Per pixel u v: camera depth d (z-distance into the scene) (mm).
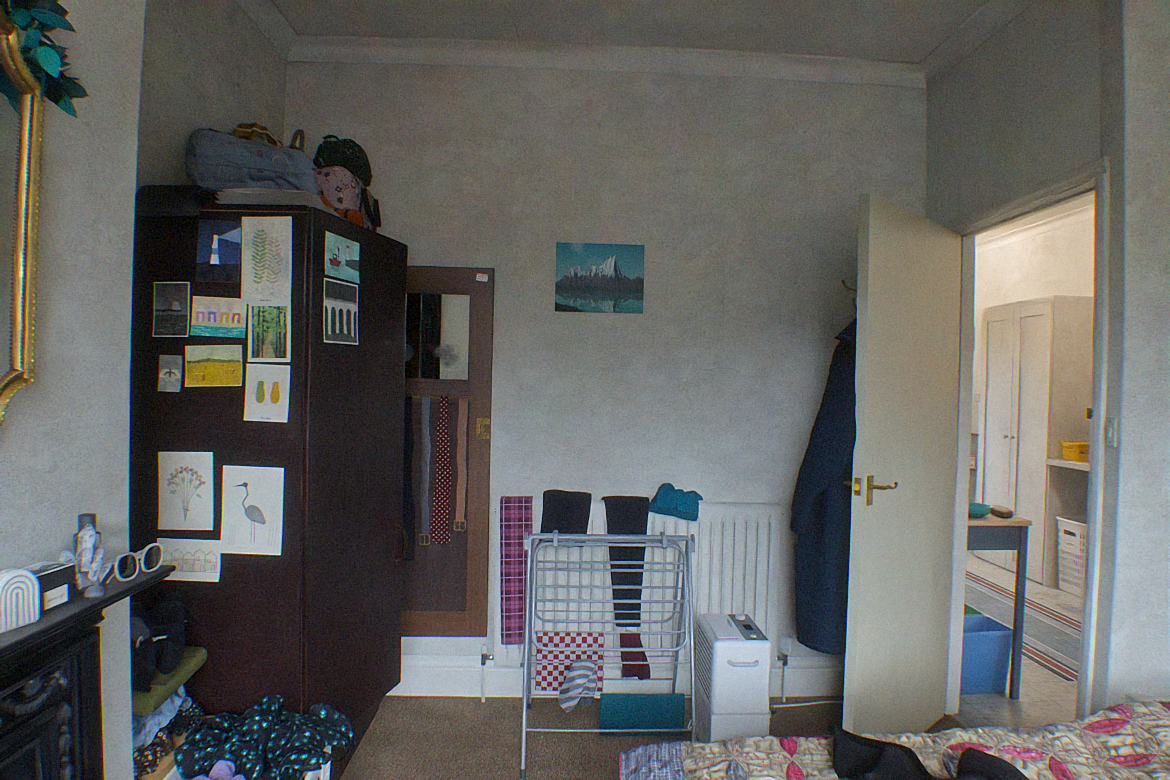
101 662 1318
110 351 1341
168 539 1879
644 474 3043
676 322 3041
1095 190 2044
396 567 2393
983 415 5628
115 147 1332
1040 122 2309
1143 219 1941
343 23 2781
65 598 1063
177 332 1870
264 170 1940
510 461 3017
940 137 2961
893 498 2455
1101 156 2031
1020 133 2418
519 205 3006
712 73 3029
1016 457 5190
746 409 3059
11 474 1087
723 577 2972
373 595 2245
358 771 2381
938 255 2679
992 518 3056
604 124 3018
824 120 3060
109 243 1327
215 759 1550
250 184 1951
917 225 2544
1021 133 2412
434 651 3012
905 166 3078
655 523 2952
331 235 1968
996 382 5475
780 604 3076
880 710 2443
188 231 1875
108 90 1300
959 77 2810
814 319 3068
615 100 3019
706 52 2963
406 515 2834
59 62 1060
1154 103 1940
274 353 1885
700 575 2966
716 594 2966
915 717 2655
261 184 1959
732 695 2437
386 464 2313
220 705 1893
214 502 1886
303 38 2888
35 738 1106
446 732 2680
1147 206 1942
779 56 2976
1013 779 1129
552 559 2934
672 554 2956
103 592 1111
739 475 3061
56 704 1159
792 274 3061
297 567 1898
